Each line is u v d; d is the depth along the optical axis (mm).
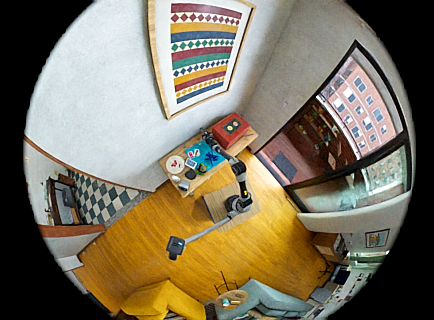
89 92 172
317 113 1721
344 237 788
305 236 1454
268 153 2047
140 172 839
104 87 217
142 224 1200
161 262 999
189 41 309
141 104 425
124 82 276
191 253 1171
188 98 622
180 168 912
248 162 1898
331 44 255
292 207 1685
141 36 175
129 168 680
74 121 167
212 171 959
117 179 631
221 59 509
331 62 367
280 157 2057
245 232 1423
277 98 1014
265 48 615
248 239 1379
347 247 677
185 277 951
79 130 209
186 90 557
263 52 652
